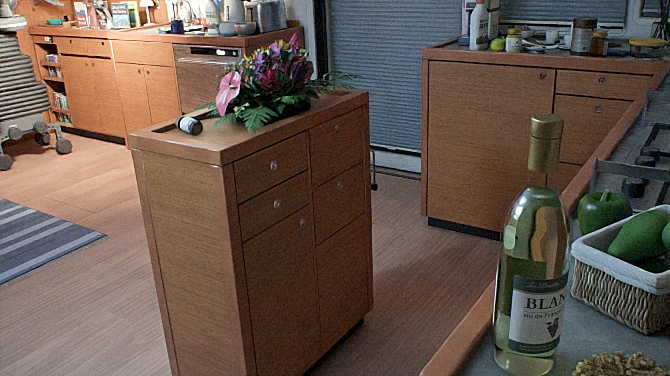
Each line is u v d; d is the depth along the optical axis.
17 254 3.057
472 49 2.777
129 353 2.255
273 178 1.688
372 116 3.982
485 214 2.927
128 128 4.358
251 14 3.653
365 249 2.218
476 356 0.724
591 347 0.728
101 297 2.641
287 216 1.783
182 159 1.582
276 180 1.701
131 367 2.176
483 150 2.820
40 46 5.007
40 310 2.561
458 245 2.947
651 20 2.764
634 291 0.741
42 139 4.848
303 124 1.757
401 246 2.965
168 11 4.544
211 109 1.815
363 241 2.194
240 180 1.574
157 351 2.259
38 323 2.468
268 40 3.621
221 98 1.733
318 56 3.907
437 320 2.366
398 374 2.077
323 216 1.939
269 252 1.733
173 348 1.922
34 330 2.422
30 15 4.910
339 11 3.855
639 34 2.813
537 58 2.538
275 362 1.856
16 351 2.293
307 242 1.888
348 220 2.077
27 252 3.074
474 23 2.729
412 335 2.282
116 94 4.548
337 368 2.122
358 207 2.119
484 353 0.728
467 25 3.005
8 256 3.040
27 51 4.943
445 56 2.771
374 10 3.700
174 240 1.725
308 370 2.082
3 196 3.859
